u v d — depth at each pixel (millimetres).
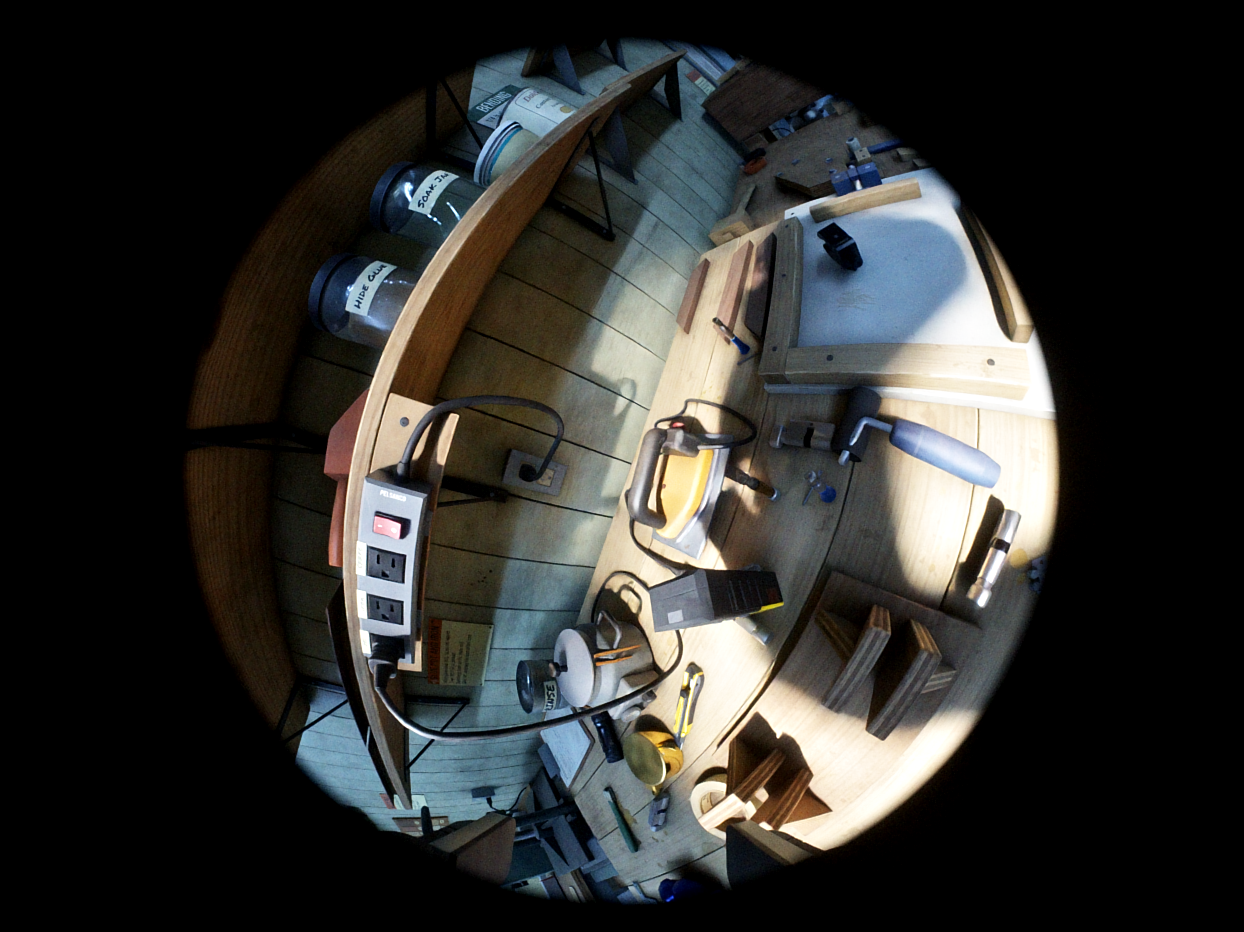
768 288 353
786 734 164
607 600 517
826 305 260
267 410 184
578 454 547
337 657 142
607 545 571
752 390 370
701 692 285
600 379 540
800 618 228
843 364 215
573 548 582
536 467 459
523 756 629
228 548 116
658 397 566
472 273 238
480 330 399
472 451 437
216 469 97
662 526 369
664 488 399
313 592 282
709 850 123
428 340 209
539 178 214
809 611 223
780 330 292
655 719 319
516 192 182
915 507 160
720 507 369
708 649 306
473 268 229
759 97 284
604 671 322
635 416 600
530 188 215
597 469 577
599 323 511
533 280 421
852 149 191
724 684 265
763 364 308
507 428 463
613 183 431
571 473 547
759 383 361
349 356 282
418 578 187
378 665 123
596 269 478
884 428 178
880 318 195
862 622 162
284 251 98
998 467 82
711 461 367
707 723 254
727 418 399
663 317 588
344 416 178
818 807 84
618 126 286
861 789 71
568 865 220
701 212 581
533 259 408
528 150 145
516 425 471
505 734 124
